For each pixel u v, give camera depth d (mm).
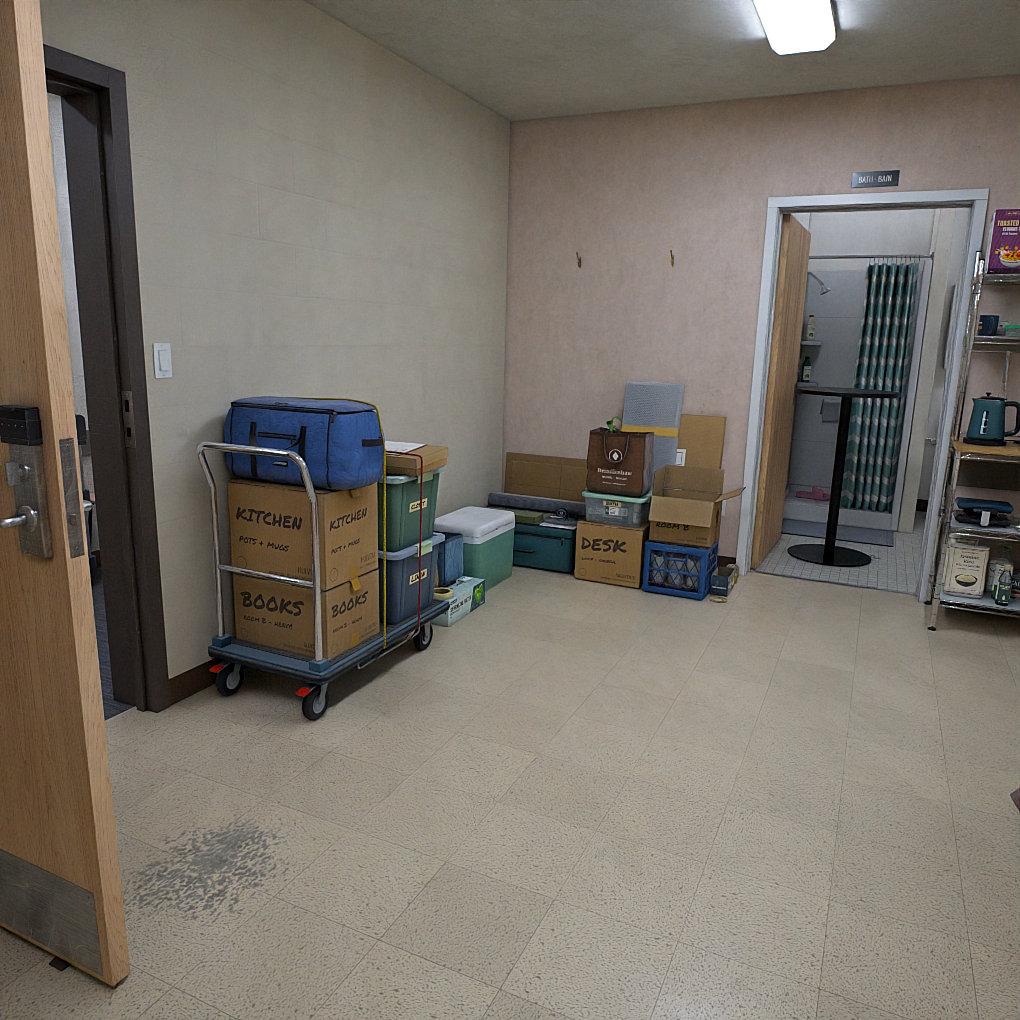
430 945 1749
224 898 1874
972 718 2885
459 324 4423
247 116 2843
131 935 1750
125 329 2483
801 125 4030
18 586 1471
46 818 1578
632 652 3424
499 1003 1600
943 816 2276
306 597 2750
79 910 1588
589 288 4671
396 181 3721
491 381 4865
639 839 2142
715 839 2149
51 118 3882
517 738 2666
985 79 3662
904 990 1653
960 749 2660
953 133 3756
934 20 3041
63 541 1387
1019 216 3538
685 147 4293
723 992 1640
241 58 2785
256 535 2797
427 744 2612
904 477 5687
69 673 1452
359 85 3391
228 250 2838
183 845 2063
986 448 3536
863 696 3048
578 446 4888
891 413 5684
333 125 3271
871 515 5827
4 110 1251
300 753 2534
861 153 3938
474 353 4623
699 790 2383
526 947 1750
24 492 1382
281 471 2721
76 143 2427
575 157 4561
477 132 4356
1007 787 2433
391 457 3007
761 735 2727
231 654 2828
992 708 2969
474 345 4612
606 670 3231
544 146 4628
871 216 6271
